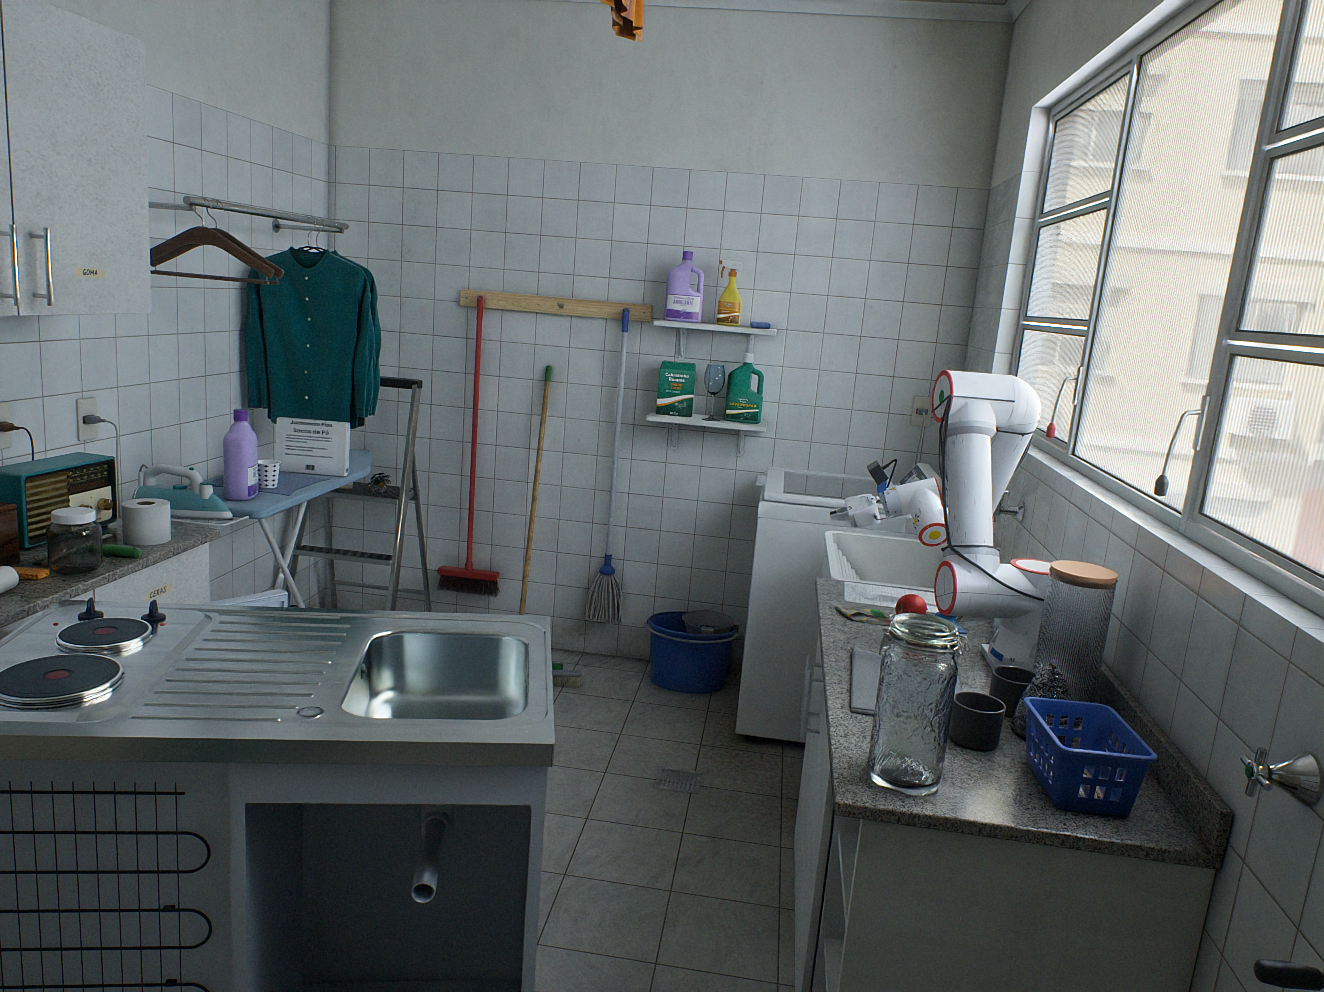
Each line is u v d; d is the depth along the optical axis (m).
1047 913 1.472
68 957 1.550
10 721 1.471
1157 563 1.759
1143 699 1.757
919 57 3.670
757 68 3.755
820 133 3.770
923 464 3.859
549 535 4.246
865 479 3.863
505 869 2.140
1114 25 2.362
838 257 3.852
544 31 3.834
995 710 1.719
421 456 4.254
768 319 3.937
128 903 1.543
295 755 1.484
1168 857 1.414
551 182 3.946
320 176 3.997
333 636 1.910
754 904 2.632
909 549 3.215
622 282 3.987
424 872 1.639
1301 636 1.270
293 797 1.520
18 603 1.991
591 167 3.913
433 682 2.011
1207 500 1.760
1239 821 1.376
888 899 1.503
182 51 3.046
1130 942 1.463
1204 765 1.498
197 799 1.520
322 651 1.825
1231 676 1.444
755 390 4.000
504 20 3.846
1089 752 1.454
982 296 3.642
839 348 3.921
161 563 2.440
